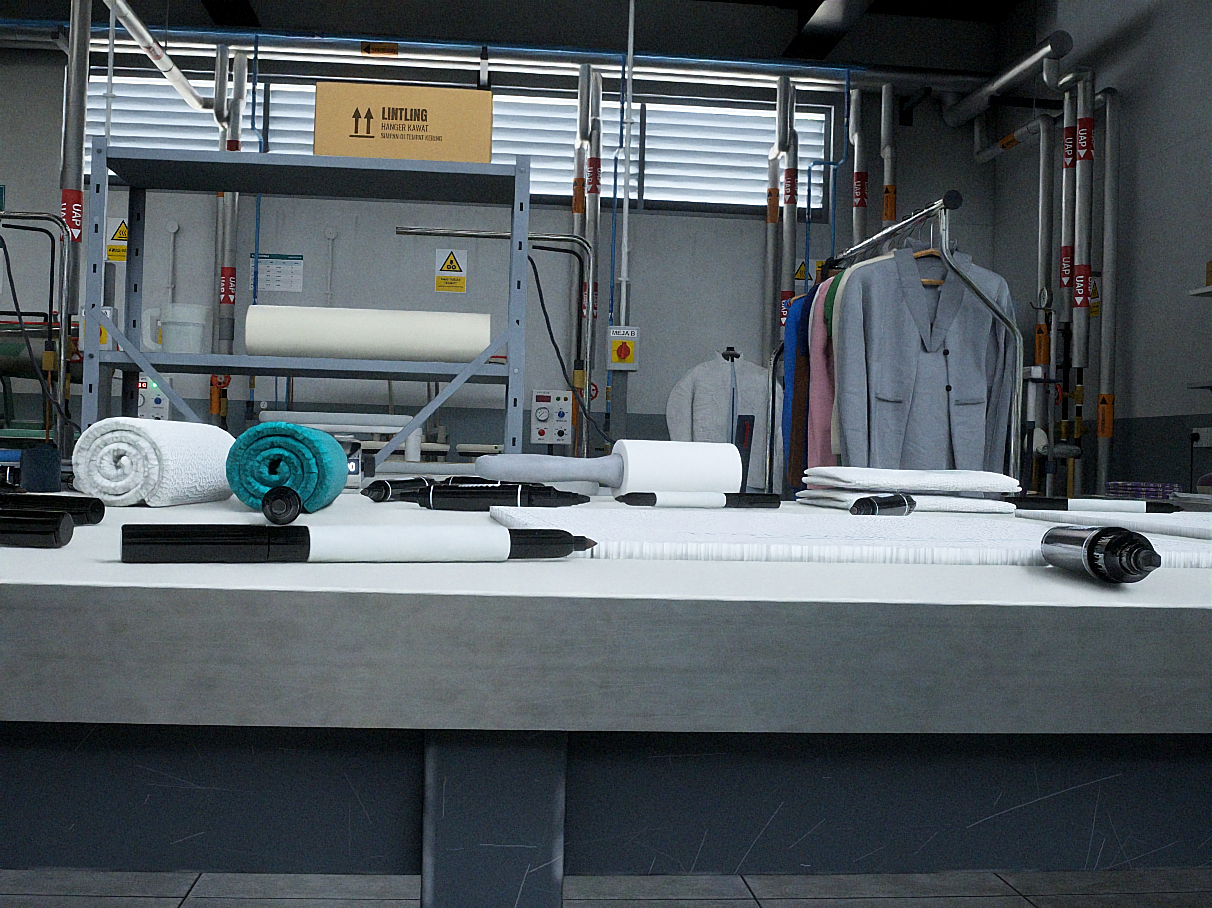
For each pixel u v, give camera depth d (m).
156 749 0.364
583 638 0.345
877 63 7.726
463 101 3.389
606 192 7.671
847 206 7.712
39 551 0.419
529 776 0.364
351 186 3.548
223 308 7.093
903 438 3.616
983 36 7.790
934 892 2.877
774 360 4.577
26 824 0.361
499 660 0.343
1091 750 0.391
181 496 0.764
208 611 0.336
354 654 0.339
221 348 7.095
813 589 0.376
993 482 1.076
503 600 0.343
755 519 0.730
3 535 0.429
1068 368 6.284
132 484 0.726
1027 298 7.286
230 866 0.366
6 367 6.525
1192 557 0.507
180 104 7.413
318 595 0.338
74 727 0.362
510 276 3.749
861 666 0.352
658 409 7.608
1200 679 0.362
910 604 0.354
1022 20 7.434
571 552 0.447
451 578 0.376
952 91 7.481
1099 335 6.409
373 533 0.416
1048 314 6.272
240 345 7.373
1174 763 0.394
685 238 7.618
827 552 0.482
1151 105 5.940
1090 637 0.359
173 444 0.742
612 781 0.377
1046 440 5.964
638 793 0.377
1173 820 0.394
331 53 7.126
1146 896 2.872
